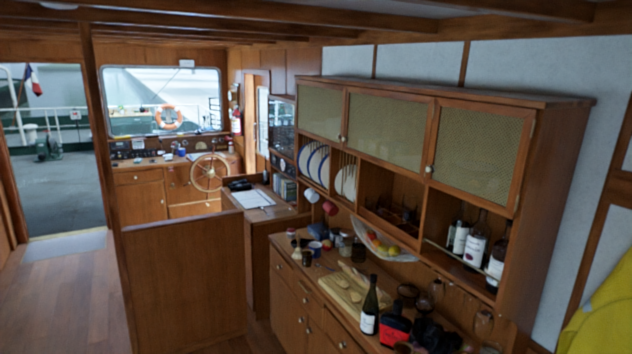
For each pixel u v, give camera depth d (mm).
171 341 2590
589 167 1169
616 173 1093
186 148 4527
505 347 1500
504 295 1215
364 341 1627
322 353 2040
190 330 2637
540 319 1378
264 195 3257
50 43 3731
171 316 2532
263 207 3019
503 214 1148
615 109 1089
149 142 4339
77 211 5023
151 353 2543
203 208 4475
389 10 1376
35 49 3704
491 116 1151
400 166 1559
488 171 1186
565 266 1273
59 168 6887
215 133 4759
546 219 1200
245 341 2796
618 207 1113
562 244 1273
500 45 1382
